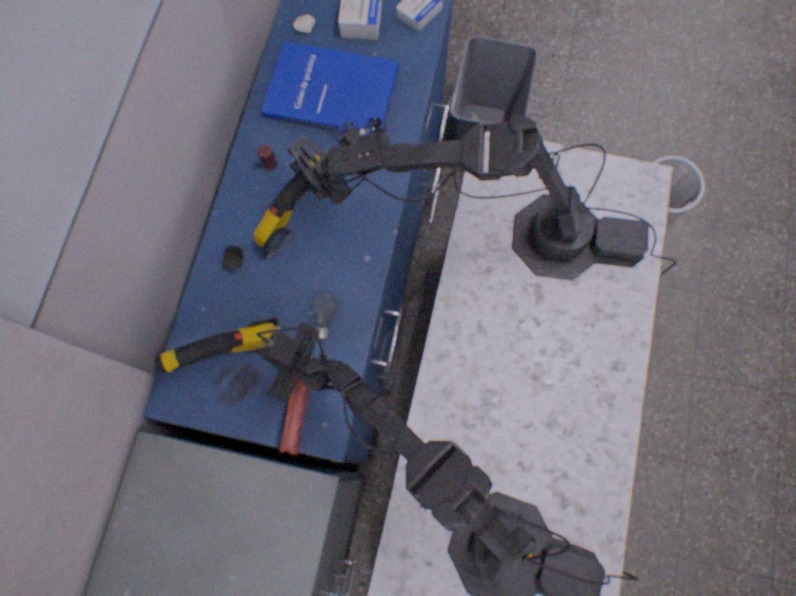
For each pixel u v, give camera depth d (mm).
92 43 997
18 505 933
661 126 2368
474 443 1267
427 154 1071
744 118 2374
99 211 1190
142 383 1259
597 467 1251
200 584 1194
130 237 1323
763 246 2226
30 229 942
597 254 1357
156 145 1352
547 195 1412
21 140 885
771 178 2301
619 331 1330
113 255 1271
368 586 1922
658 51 2464
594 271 1369
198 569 1202
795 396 2074
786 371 2098
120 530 1224
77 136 1008
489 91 2304
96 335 1270
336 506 1316
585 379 1302
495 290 1359
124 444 1236
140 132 1276
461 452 901
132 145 1257
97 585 1196
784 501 1980
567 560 1153
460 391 1297
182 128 1454
